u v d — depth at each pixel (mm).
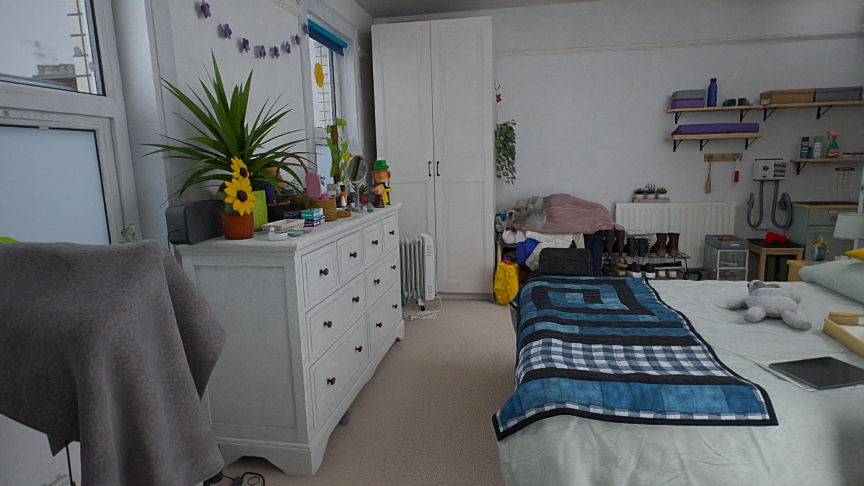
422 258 4051
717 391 1368
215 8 2226
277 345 1884
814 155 4071
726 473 1328
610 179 4477
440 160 4112
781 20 4034
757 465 1319
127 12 1810
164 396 1069
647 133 4356
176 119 1950
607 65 4316
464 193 4132
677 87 4251
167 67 1899
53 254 998
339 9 3737
